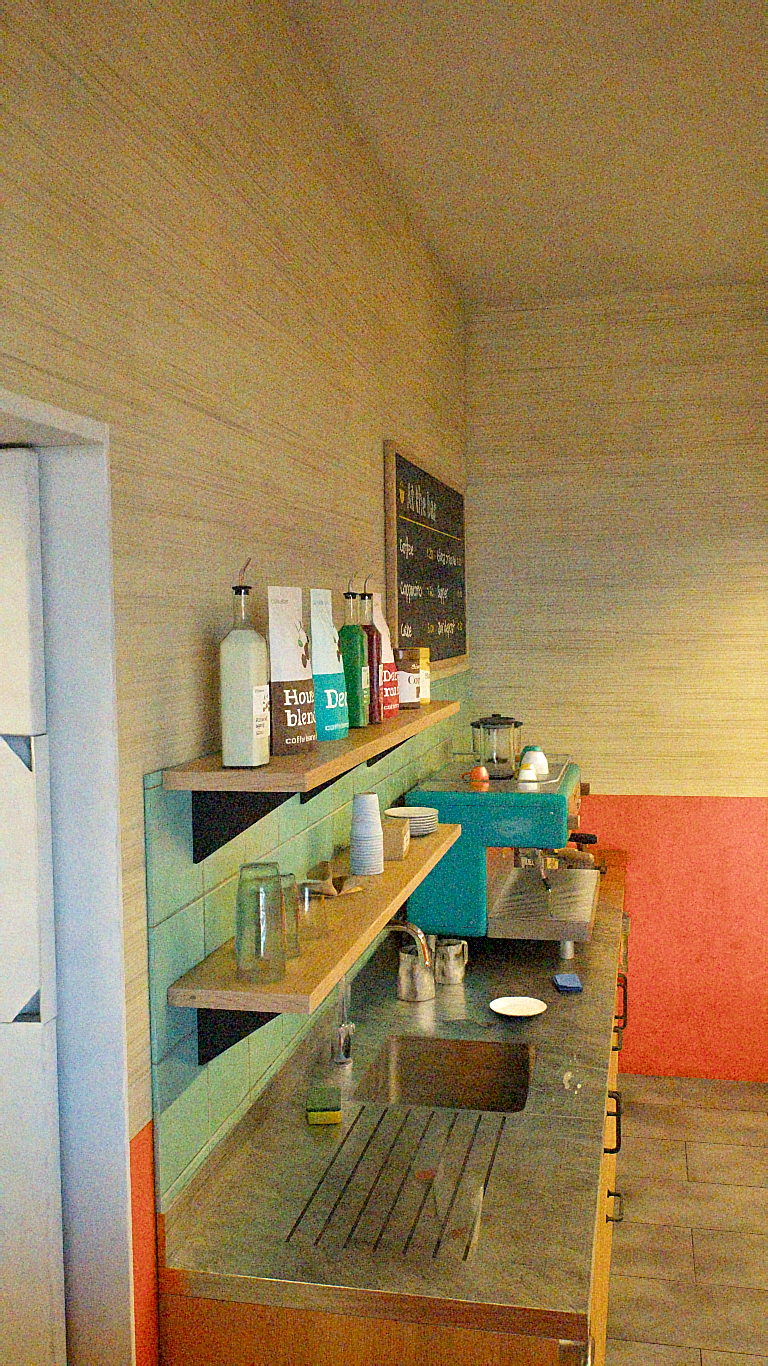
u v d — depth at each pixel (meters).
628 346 4.607
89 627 1.576
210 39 1.974
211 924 1.934
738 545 4.560
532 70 2.706
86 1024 1.610
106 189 1.591
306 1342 1.691
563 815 3.190
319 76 2.636
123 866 1.633
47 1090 1.581
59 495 1.575
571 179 3.389
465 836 3.248
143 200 1.708
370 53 2.611
